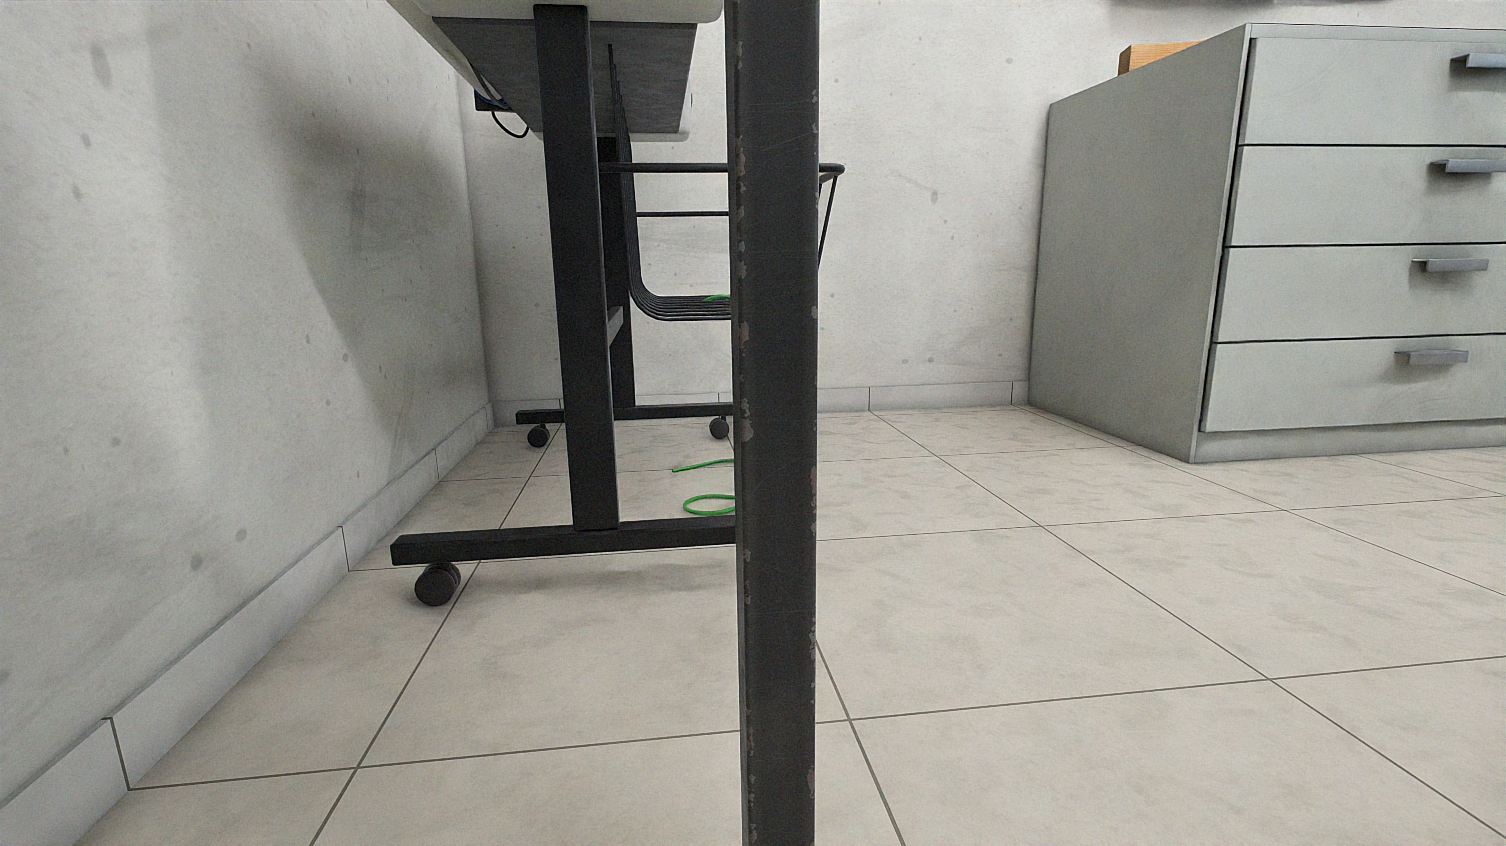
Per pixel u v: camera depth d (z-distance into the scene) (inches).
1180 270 59.45
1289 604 35.17
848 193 77.50
